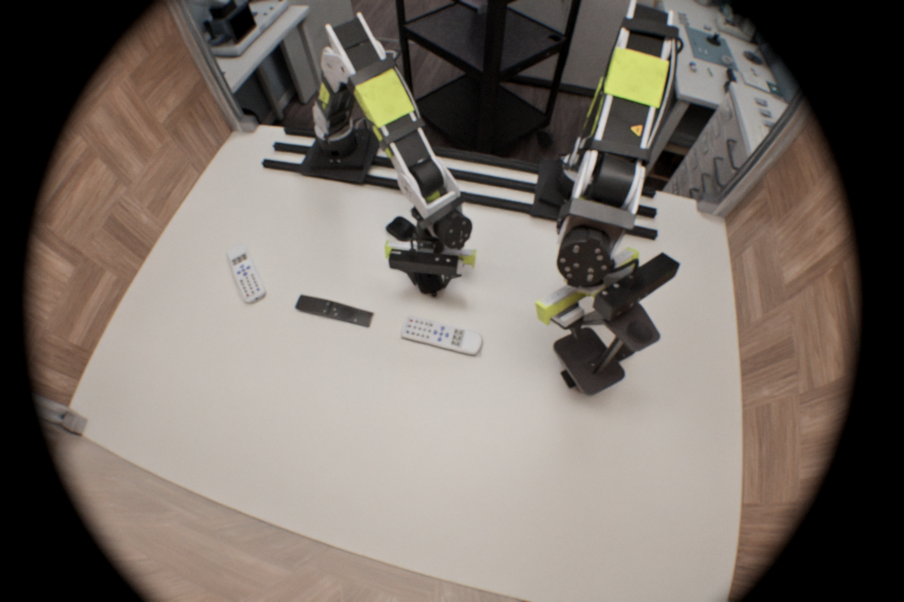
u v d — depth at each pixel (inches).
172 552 13.70
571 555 23.05
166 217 35.23
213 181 37.94
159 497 20.48
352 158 36.42
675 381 27.89
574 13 59.92
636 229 33.15
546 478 25.23
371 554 23.35
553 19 80.50
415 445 26.37
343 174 36.30
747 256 29.99
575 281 17.49
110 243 29.56
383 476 25.51
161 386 28.39
